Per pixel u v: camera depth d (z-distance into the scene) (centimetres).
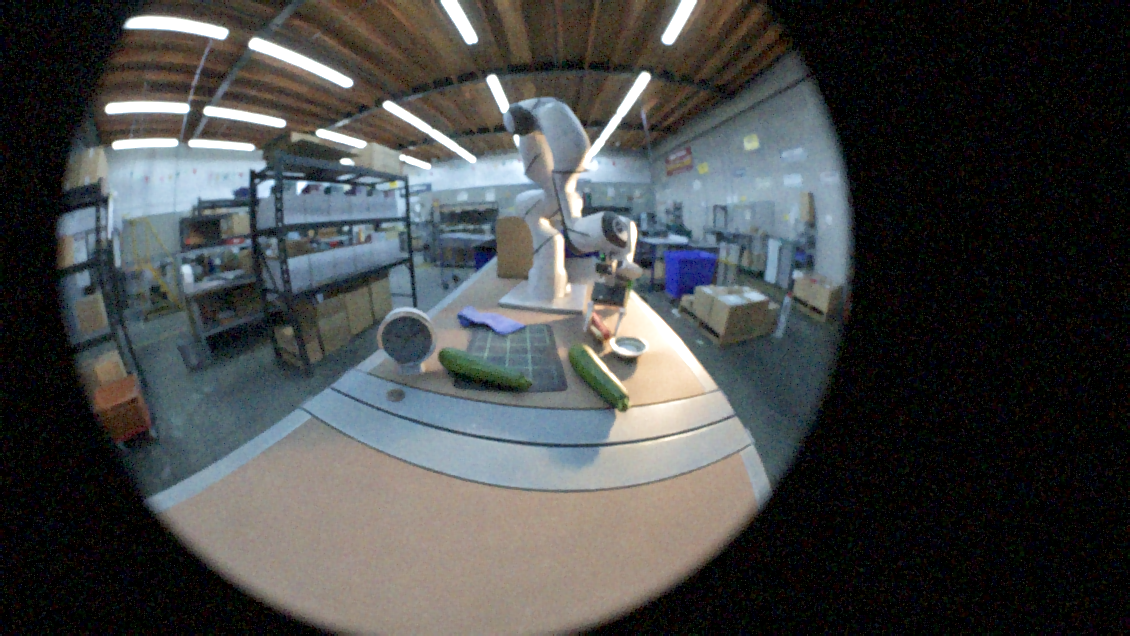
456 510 16.7
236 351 179.4
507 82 524.1
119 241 169.0
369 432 29.7
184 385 95.1
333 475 20.0
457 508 17.0
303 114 537.3
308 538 8.8
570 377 40.6
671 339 43.2
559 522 12.7
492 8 258.6
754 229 244.5
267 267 165.0
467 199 636.2
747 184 268.0
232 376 137.2
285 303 162.2
